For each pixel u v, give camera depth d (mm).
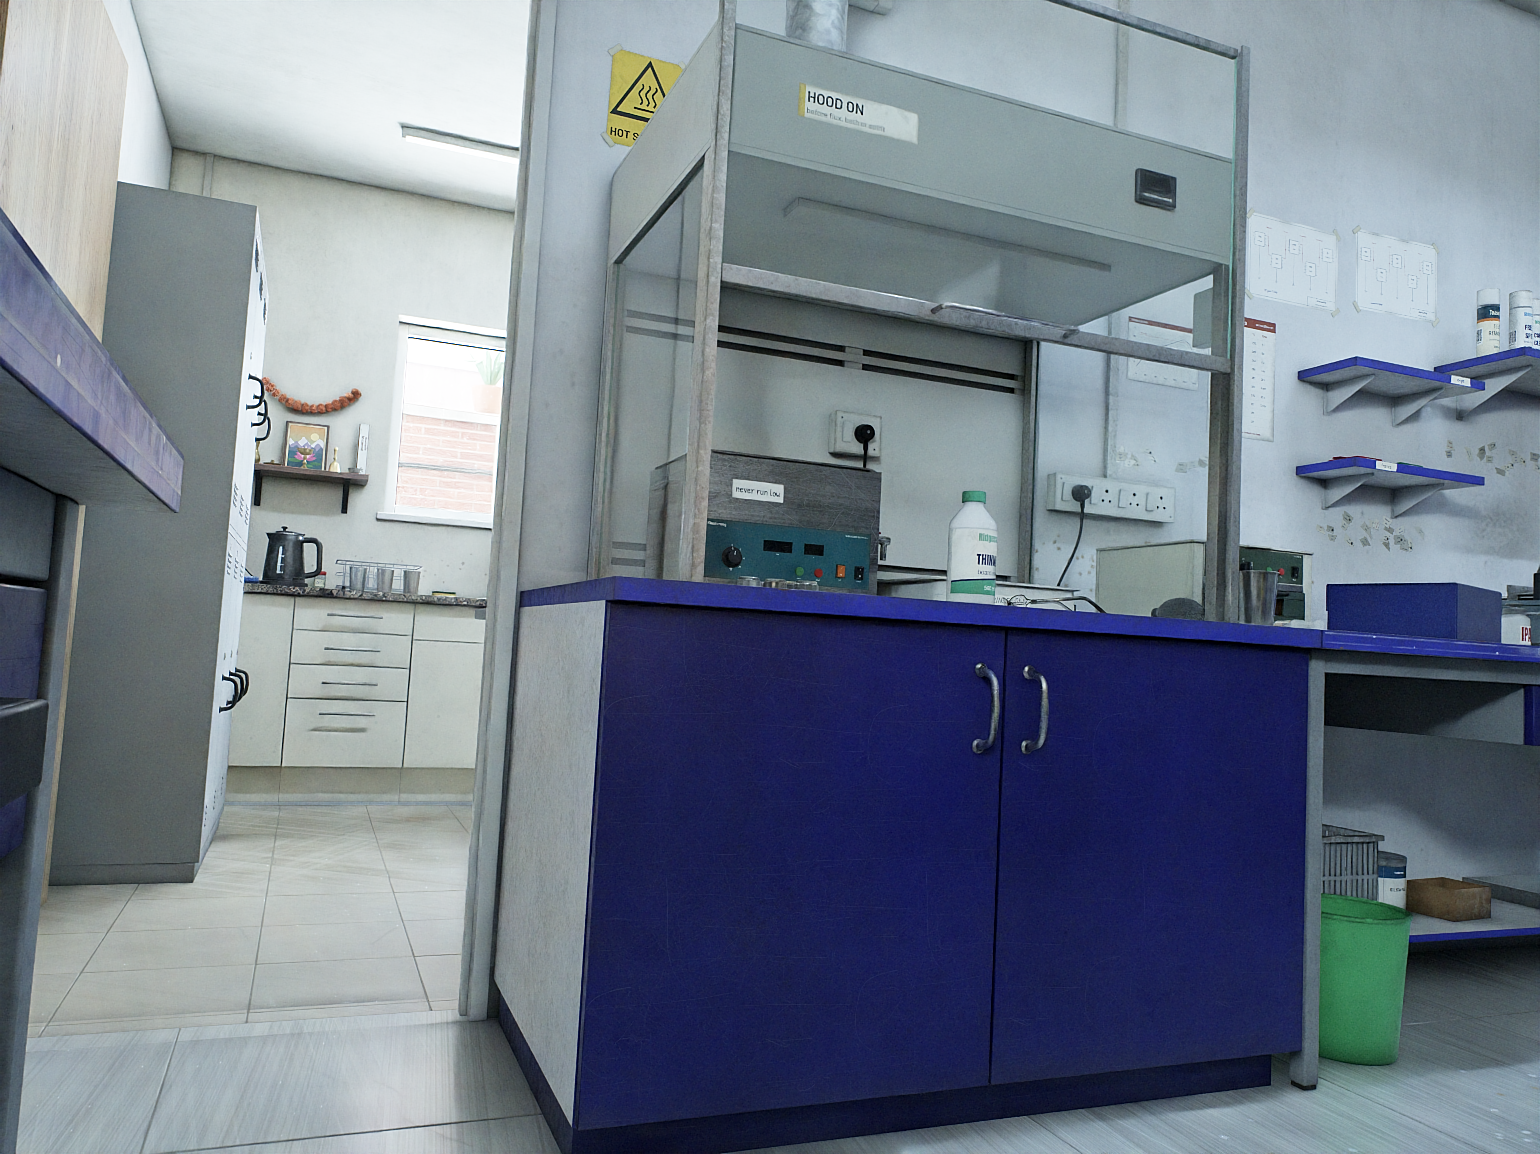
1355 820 2784
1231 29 2757
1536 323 2943
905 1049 1551
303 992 2070
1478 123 3080
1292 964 1820
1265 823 1813
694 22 2224
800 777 1512
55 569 503
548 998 1572
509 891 1909
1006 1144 1579
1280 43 2816
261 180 4700
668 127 1790
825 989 1510
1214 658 1789
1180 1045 1728
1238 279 1897
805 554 1850
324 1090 1637
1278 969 1808
